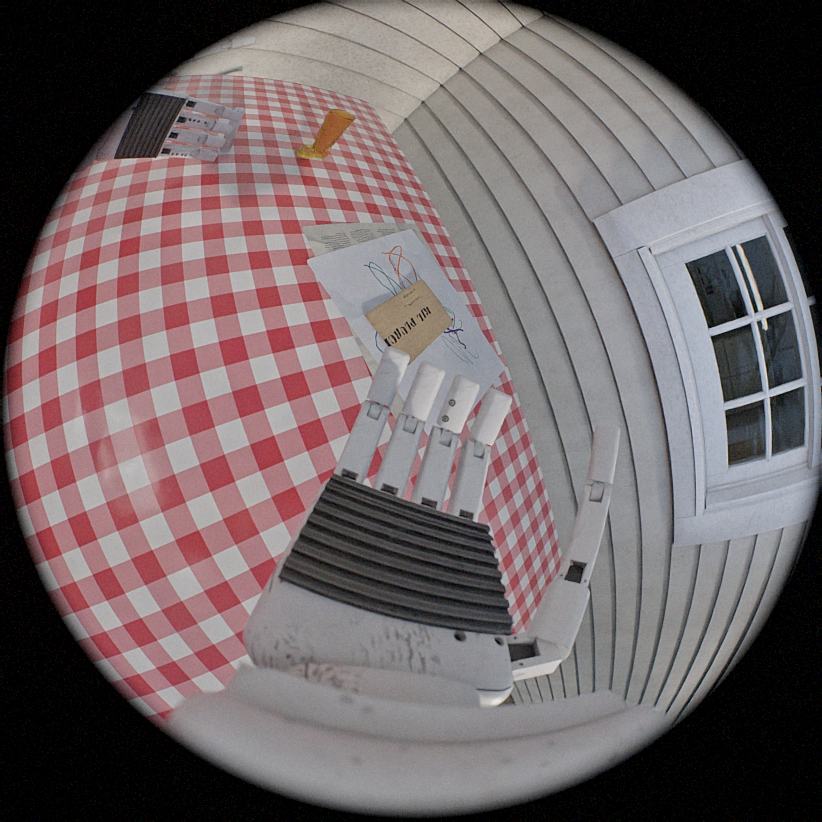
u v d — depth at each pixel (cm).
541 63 35.6
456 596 7.8
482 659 6.0
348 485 11.4
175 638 12.8
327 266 30.8
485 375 45.0
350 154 37.9
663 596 58.5
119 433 14.8
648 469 59.9
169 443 17.7
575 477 76.6
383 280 35.7
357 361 31.0
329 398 28.0
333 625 5.8
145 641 10.7
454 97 59.1
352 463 13.7
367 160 40.2
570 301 64.7
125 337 15.9
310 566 7.0
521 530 43.4
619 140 37.2
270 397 24.3
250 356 23.7
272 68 33.6
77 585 8.1
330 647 5.2
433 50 41.8
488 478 40.5
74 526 9.9
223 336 22.2
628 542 67.2
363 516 10.2
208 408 20.4
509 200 65.0
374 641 5.8
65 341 11.4
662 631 57.1
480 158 64.6
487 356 46.5
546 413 79.2
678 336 45.2
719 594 41.4
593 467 12.5
